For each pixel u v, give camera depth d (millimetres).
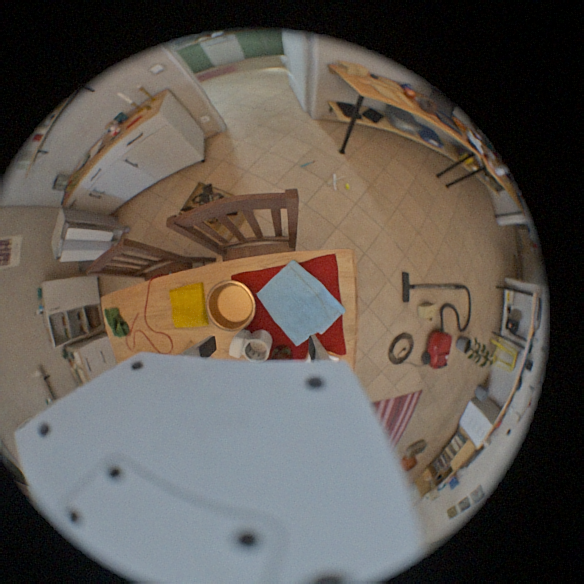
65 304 1153
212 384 54
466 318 930
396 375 1279
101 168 586
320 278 550
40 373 732
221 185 1183
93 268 562
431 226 868
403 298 1104
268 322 621
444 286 943
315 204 1100
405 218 938
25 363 562
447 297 979
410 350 1193
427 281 1020
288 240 708
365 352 1299
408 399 1296
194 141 834
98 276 1710
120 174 800
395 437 1438
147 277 1013
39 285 840
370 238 1076
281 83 598
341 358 601
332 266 532
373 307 1202
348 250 507
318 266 541
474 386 982
